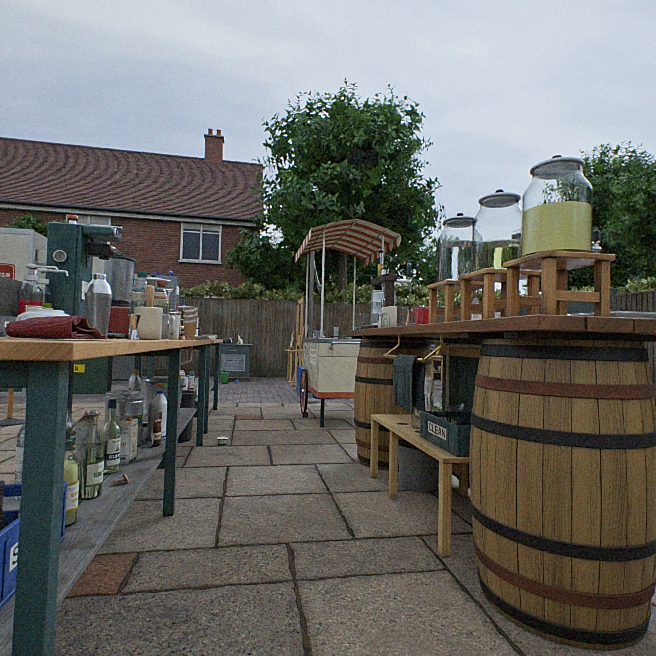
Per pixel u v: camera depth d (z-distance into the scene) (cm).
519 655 127.5
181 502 236.2
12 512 121.8
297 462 318.4
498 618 143.6
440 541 184.6
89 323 157.2
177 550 183.2
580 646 130.6
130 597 149.8
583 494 128.0
